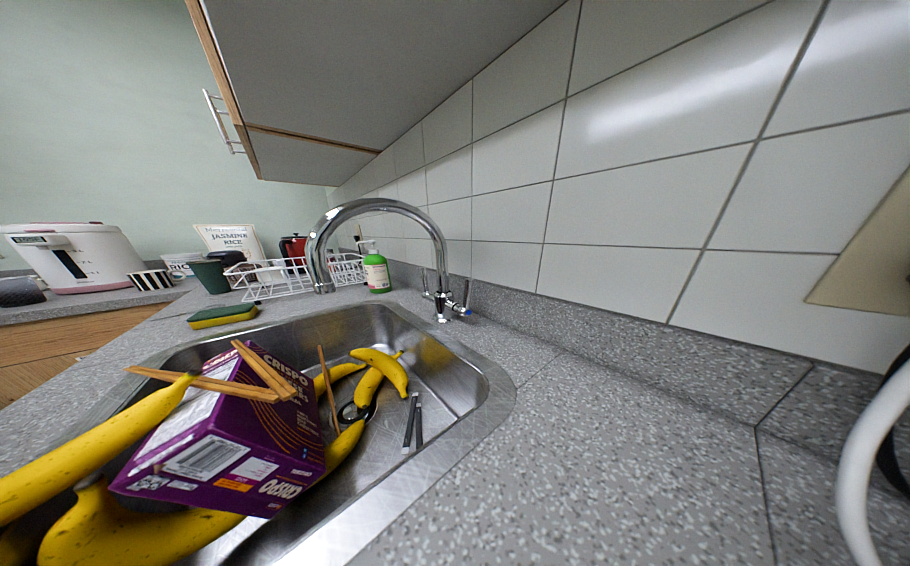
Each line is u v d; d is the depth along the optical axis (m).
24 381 0.585
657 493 0.143
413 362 0.450
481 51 0.264
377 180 0.663
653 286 0.218
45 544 0.135
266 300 0.580
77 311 0.591
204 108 0.941
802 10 0.127
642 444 0.175
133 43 0.797
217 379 0.220
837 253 0.140
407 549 0.121
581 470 0.157
